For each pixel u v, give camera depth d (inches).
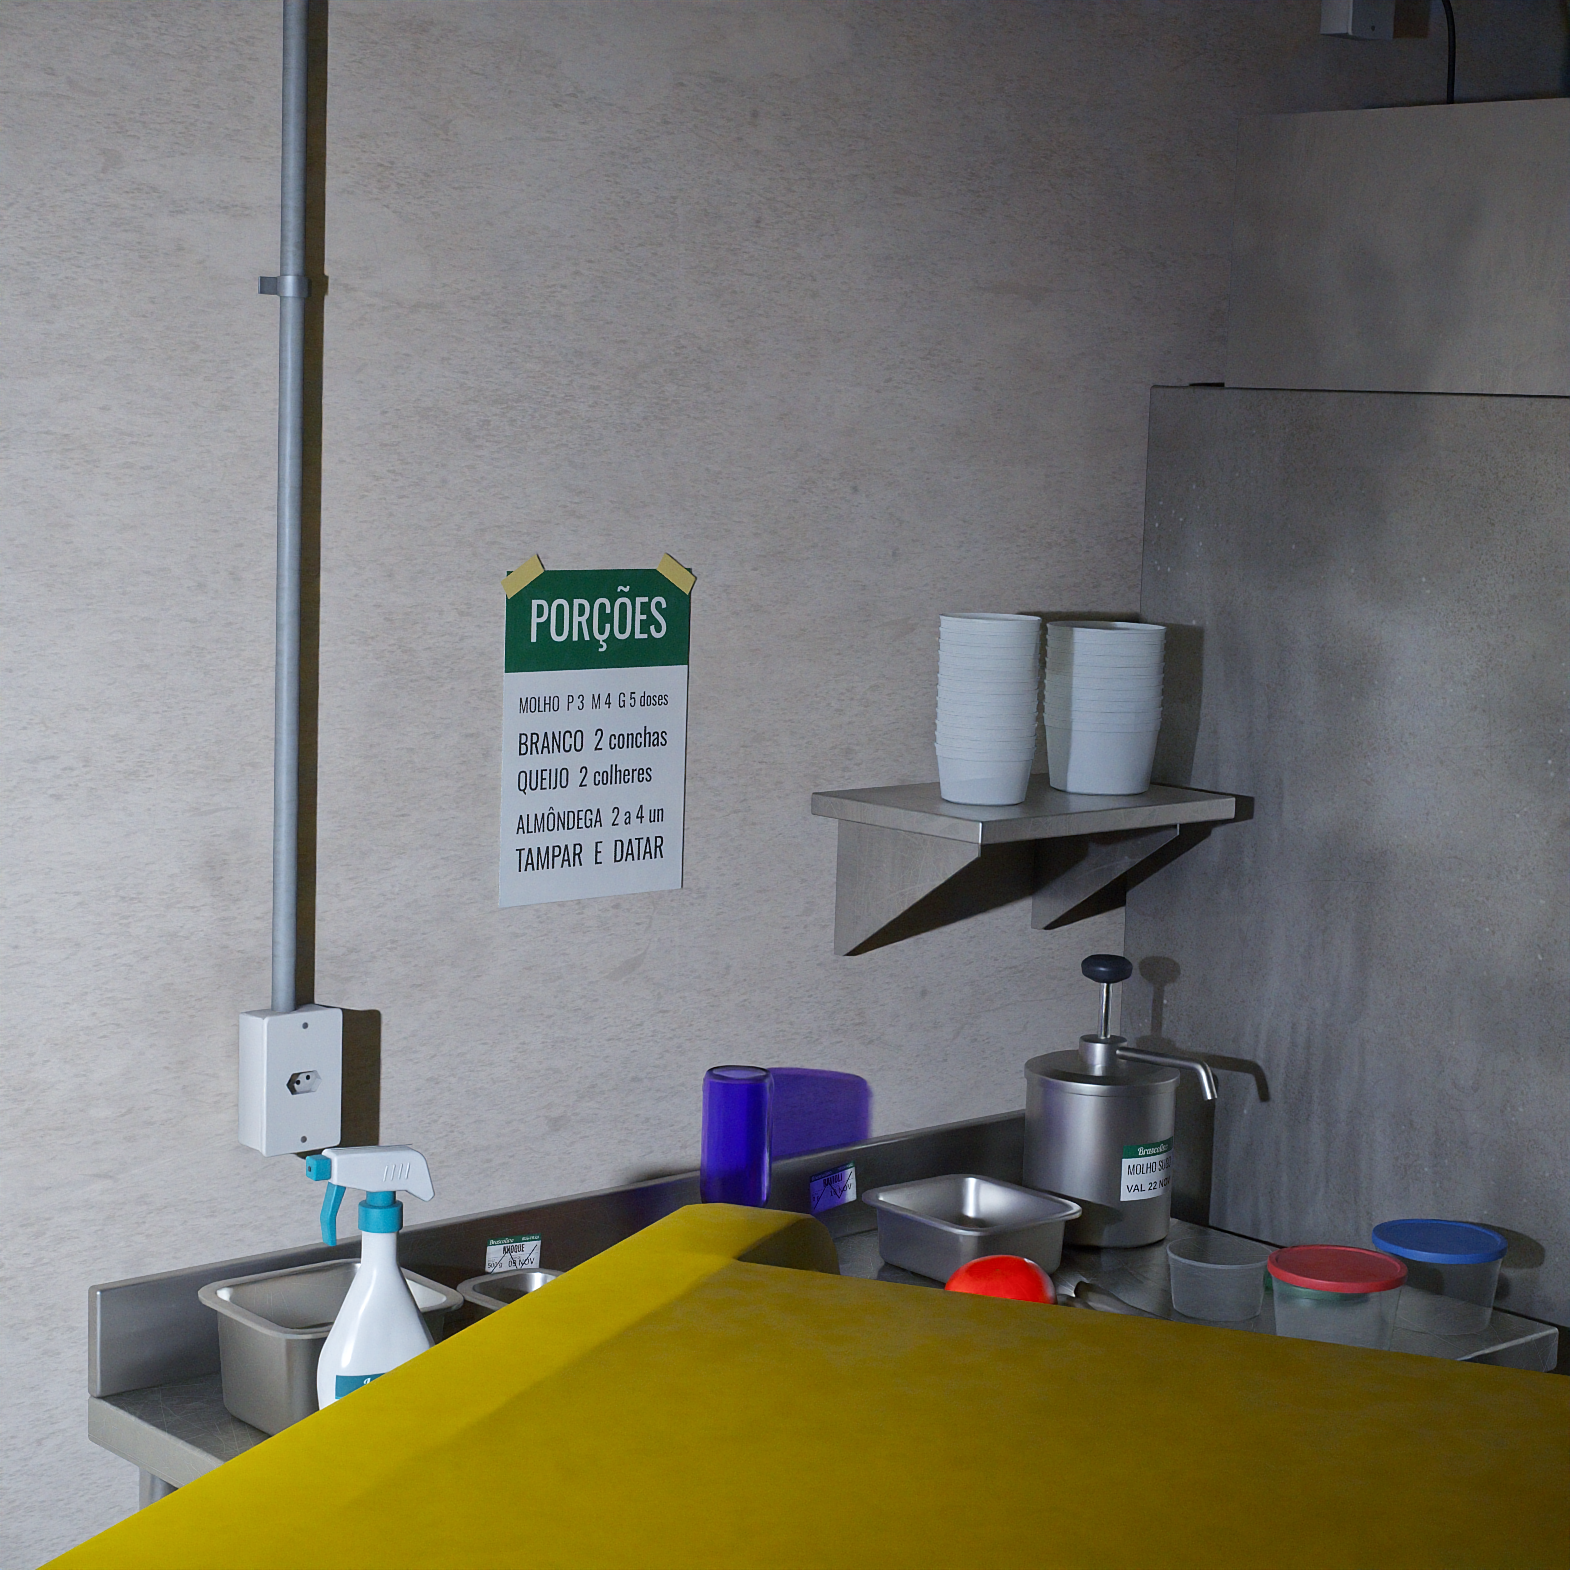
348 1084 103.04
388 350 100.69
